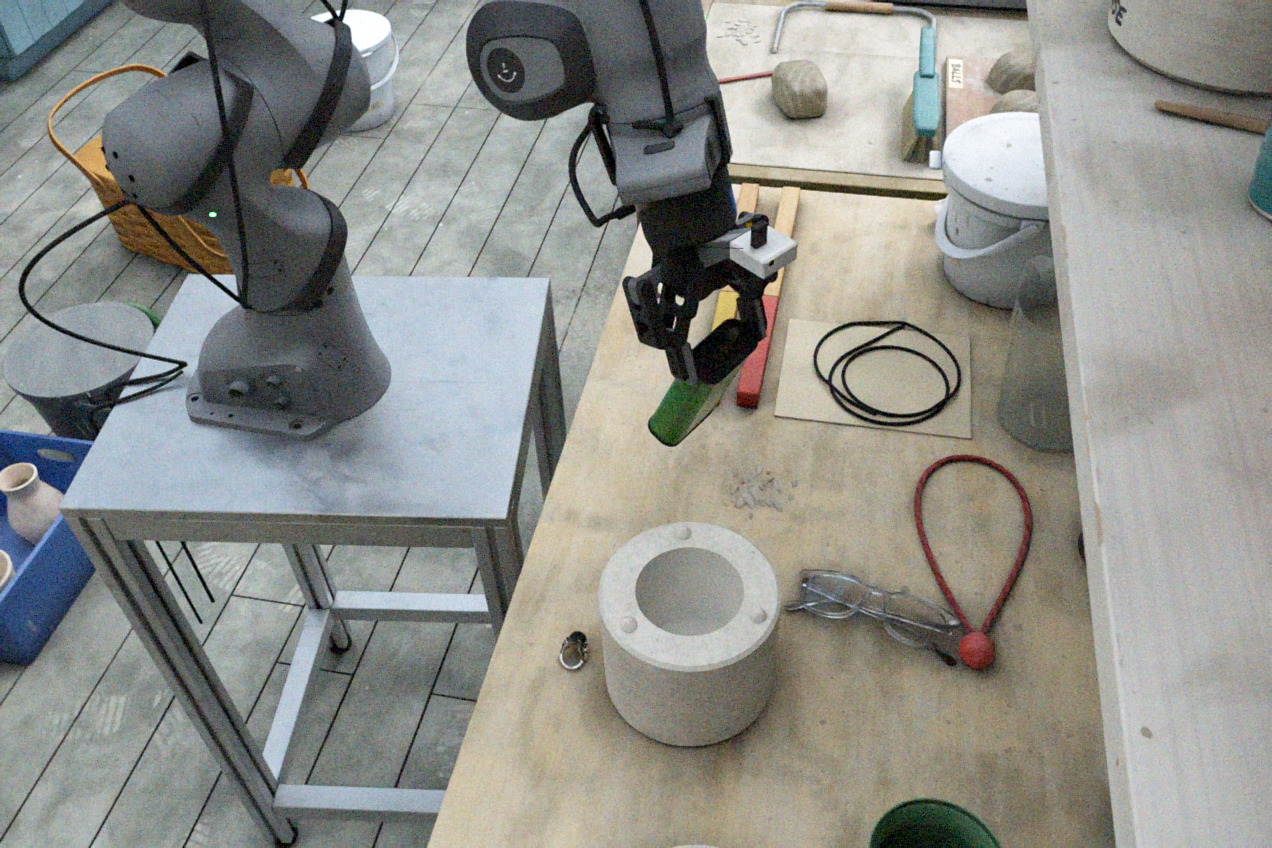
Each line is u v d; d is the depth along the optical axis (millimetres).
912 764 846
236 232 1015
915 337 1193
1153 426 470
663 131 767
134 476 1145
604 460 1081
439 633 1958
